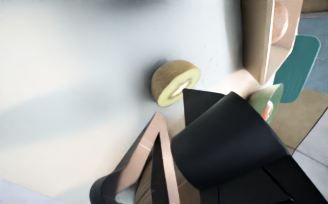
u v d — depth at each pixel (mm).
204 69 193
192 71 118
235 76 257
